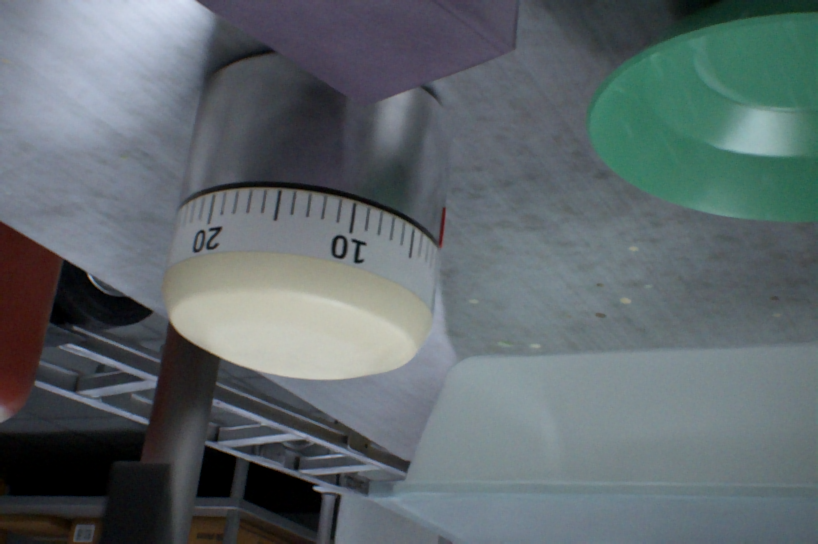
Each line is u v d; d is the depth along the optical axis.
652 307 0.423
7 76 0.331
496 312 0.444
